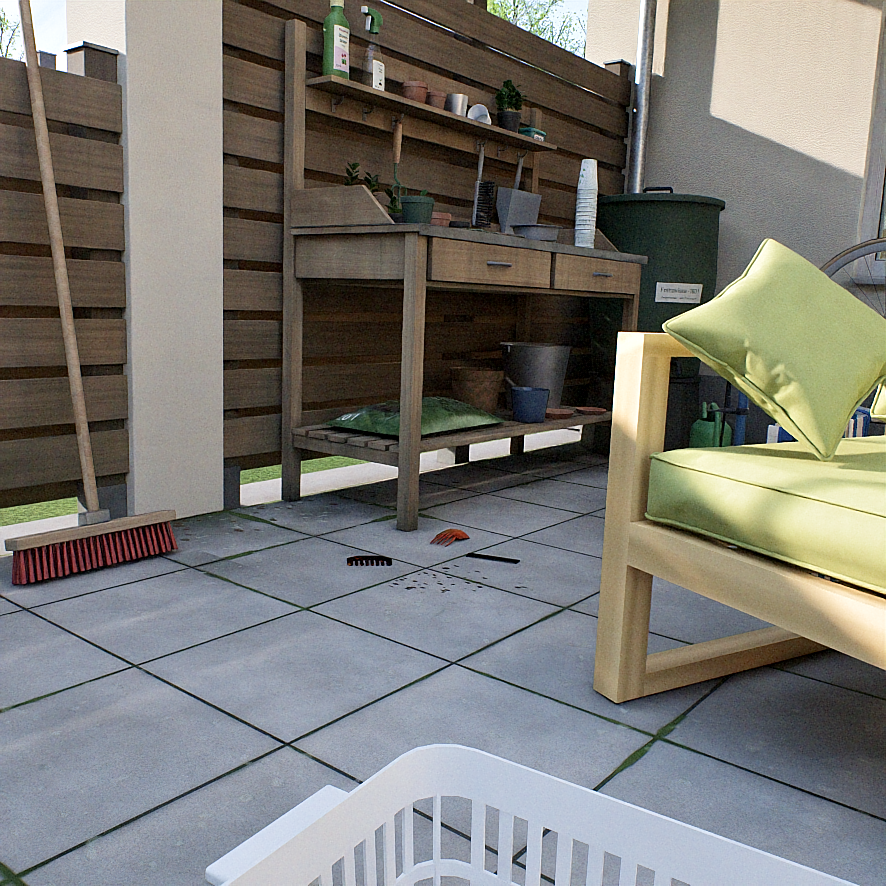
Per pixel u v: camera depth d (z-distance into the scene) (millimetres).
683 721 1387
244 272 2599
